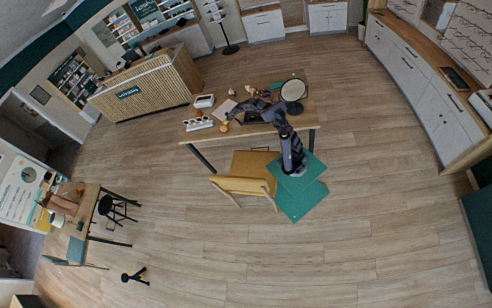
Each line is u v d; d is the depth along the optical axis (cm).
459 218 101.6
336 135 197.2
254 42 360.3
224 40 392.0
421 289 88.9
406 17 161.4
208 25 359.3
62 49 314.1
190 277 159.6
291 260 144.7
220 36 383.1
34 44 244.0
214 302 140.1
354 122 198.0
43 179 263.3
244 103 99.0
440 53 122.8
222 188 137.0
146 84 264.2
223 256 164.2
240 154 166.9
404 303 89.1
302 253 145.2
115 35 348.1
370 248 126.3
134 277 156.3
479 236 77.0
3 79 194.0
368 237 132.0
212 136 150.9
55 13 224.5
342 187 165.2
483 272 68.4
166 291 155.8
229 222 182.2
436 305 76.3
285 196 178.4
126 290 164.5
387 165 158.6
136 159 279.3
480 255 72.5
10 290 156.8
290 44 329.3
